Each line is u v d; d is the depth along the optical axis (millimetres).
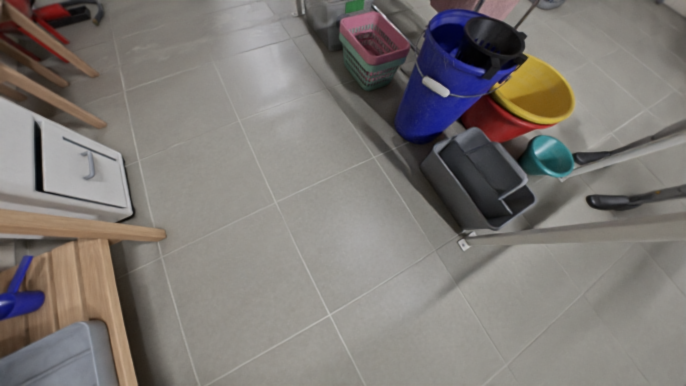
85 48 699
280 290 477
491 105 522
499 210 493
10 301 298
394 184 585
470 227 511
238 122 624
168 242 494
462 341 463
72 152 408
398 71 744
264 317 456
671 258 567
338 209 550
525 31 907
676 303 522
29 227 253
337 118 650
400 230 542
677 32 1041
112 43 714
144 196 529
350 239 527
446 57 347
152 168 556
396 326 466
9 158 302
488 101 525
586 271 537
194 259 486
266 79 690
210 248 497
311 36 782
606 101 783
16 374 279
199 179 554
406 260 518
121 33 735
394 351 449
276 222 529
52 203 342
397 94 704
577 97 776
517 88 632
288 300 471
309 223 533
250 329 445
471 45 345
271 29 784
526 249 547
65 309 316
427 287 499
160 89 652
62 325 308
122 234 383
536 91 597
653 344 482
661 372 461
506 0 481
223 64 704
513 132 561
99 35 726
